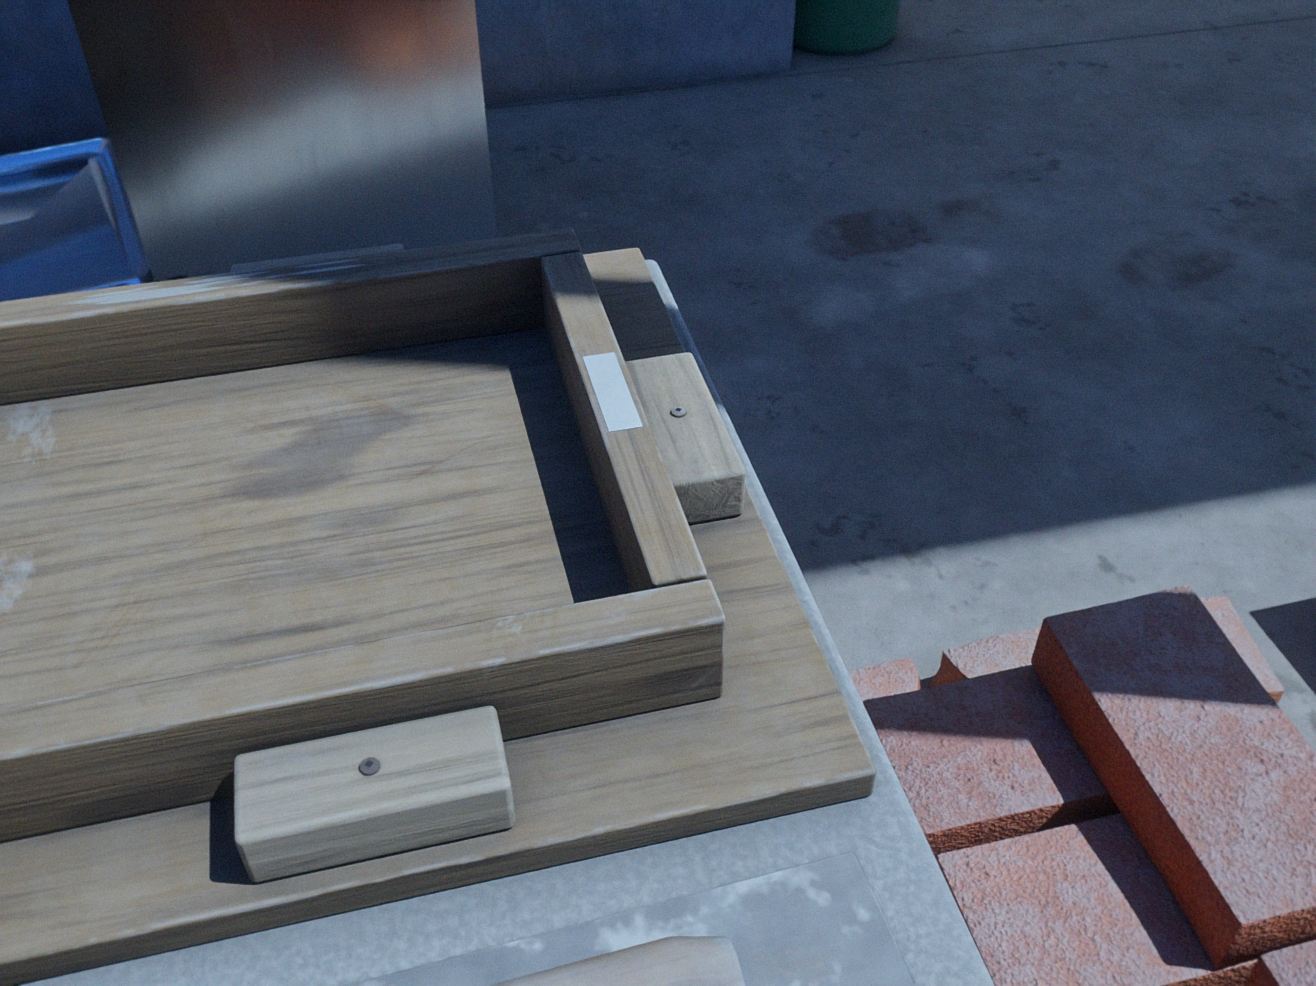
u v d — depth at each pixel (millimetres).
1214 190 1900
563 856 495
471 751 481
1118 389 1541
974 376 1560
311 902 474
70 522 618
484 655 490
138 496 632
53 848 485
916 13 2395
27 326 658
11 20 1854
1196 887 766
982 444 1465
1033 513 1379
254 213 1412
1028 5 2424
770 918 482
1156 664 869
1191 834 770
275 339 699
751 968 467
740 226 1823
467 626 501
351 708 484
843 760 515
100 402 687
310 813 461
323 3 1303
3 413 680
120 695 476
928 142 2013
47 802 477
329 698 478
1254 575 1310
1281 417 1501
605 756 516
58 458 653
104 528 615
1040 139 2020
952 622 1262
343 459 652
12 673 548
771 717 531
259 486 637
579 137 2025
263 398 690
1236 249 1777
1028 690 922
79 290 1406
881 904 487
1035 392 1537
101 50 1243
